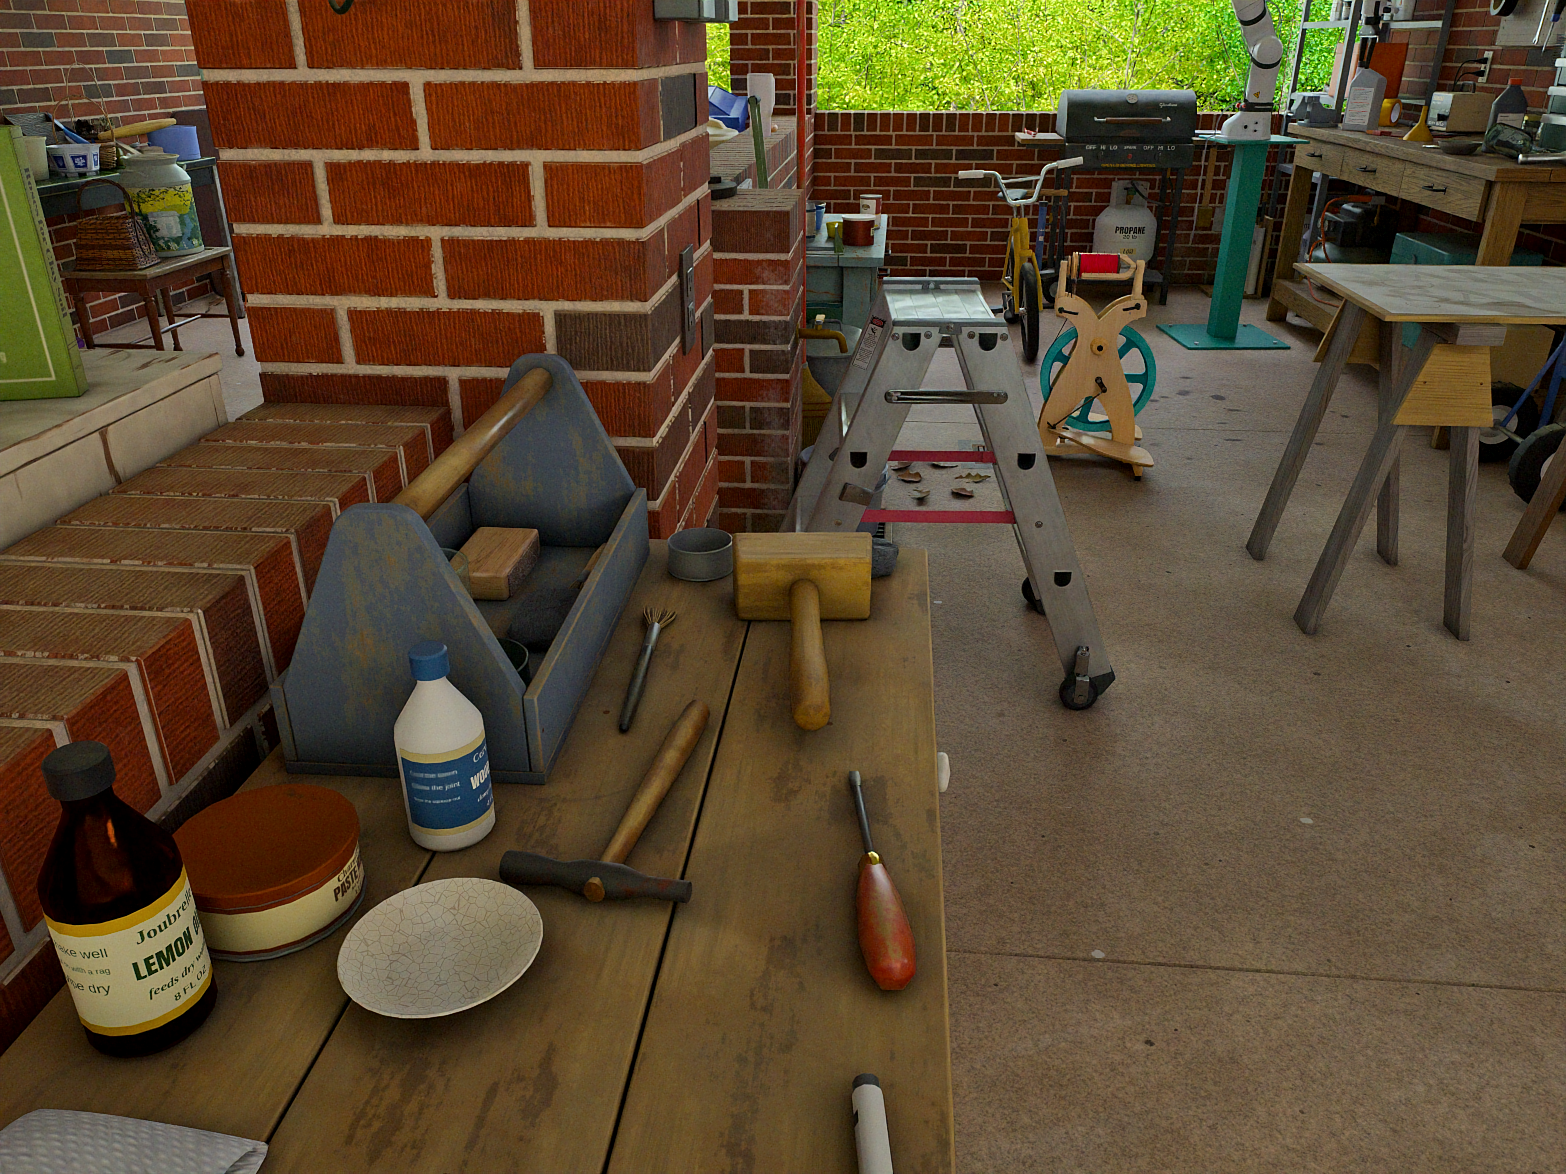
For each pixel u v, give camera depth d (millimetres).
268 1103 558
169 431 1089
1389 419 2461
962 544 3108
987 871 1886
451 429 1218
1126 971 1683
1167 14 19124
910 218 6360
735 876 709
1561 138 3672
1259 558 3012
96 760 535
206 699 792
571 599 985
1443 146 3829
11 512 896
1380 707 2347
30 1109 555
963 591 2843
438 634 751
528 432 1097
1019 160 6180
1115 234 5833
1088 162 5588
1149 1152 1409
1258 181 4926
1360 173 4478
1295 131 5171
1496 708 2343
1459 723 2291
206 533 901
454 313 1167
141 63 5545
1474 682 2437
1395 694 2393
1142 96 5574
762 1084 568
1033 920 1780
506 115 1081
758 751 834
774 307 2710
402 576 735
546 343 1174
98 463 993
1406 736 2249
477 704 772
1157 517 3282
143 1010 569
